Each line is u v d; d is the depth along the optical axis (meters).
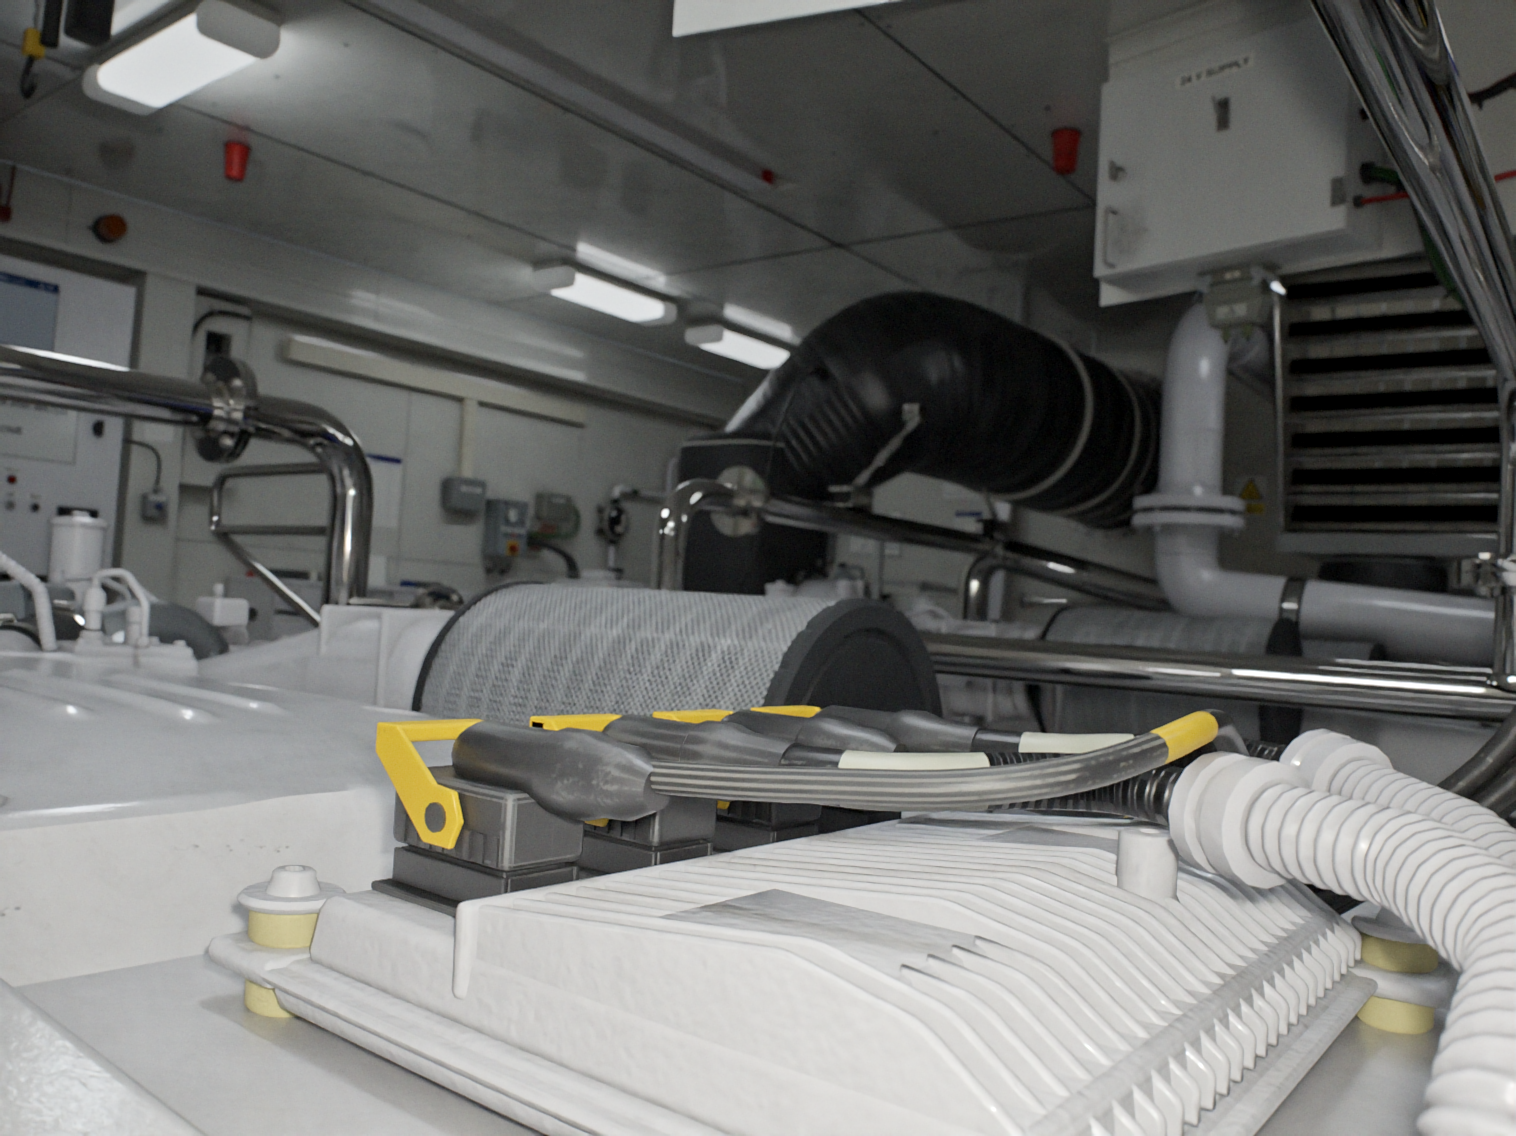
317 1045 0.457
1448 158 0.579
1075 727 2.549
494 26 2.802
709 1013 0.353
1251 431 5.075
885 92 2.906
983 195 3.570
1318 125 2.038
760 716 0.612
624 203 3.849
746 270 4.532
